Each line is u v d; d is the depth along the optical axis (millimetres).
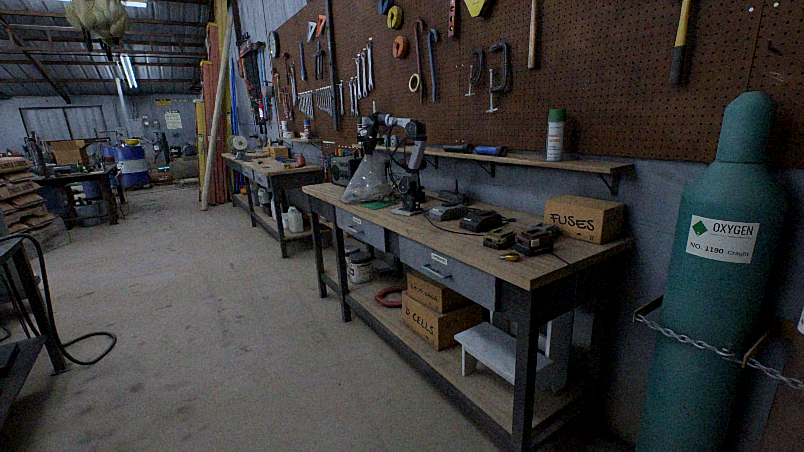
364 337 2461
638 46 1238
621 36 1275
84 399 1998
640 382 1484
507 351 1554
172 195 7807
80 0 4540
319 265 2942
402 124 1767
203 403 1937
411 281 2040
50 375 2198
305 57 3757
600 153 1418
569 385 1638
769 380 1132
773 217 928
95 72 10204
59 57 9132
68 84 10618
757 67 1003
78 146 6583
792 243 1031
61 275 3743
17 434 1778
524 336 1192
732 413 1233
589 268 1293
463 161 2115
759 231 938
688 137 1170
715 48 1070
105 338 2578
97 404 1958
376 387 2000
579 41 1401
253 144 6768
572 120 1488
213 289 3274
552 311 1225
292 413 1847
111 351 2423
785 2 934
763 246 950
